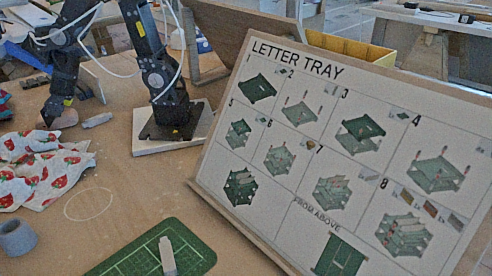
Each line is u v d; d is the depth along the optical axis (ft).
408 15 6.567
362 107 1.401
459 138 1.158
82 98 3.114
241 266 1.584
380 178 1.318
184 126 2.532
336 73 1.499
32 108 3.006
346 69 1.469
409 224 1.230
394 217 1.267
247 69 1.865
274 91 1.720
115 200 1.979
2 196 1.938
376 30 9.207
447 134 1.183
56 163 2.133
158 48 2.329
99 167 2.253
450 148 1.172
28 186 1.987
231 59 3.382
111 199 1.987
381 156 1.325
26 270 1.586
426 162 1.217
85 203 1.962
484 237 1.082
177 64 2.434
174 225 1.793
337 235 1.407
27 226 1.667
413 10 6.514
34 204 1.948
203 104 2.836
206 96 3.153
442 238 1.156
